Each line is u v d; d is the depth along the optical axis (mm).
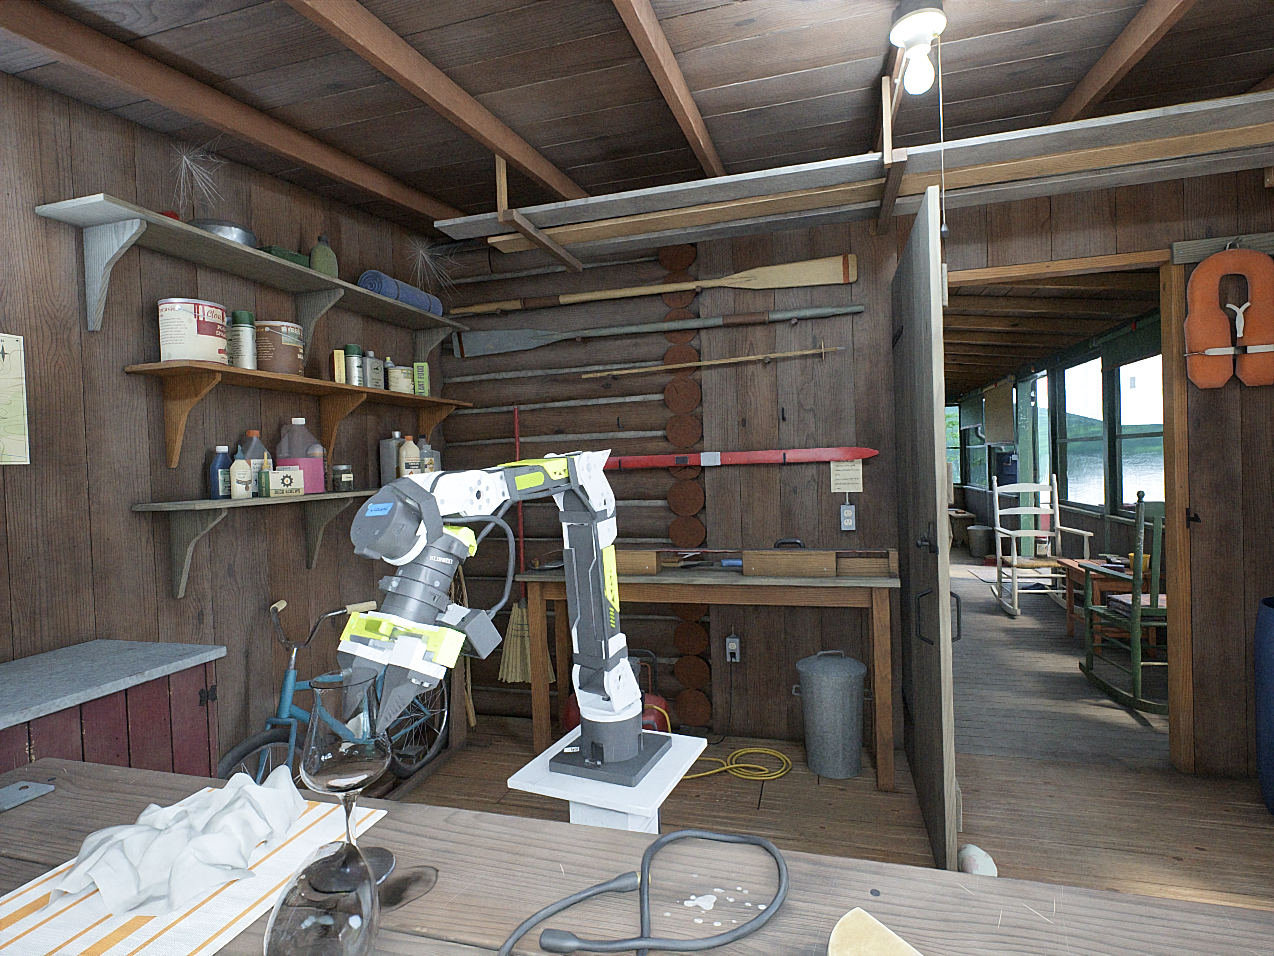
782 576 2544
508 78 1781
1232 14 1688
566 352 3172
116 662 1523
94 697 1342
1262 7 1663
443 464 3379
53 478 1670
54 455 1673
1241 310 2353
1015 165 1917
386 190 2414
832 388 2833
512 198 2800
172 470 1975
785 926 531
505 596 757
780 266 2859
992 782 2496
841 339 2817
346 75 1713
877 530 2799
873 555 2806
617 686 939
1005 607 5158
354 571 2721
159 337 1948
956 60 1838
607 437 3168
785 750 2833
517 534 3301
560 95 1898
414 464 2819
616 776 901
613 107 2000
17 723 1214
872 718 2726
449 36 1565
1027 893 560
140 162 1909
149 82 1564
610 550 931
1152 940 502
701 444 3008
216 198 2147
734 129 2219
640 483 3094
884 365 2773
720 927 532
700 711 3034
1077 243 2566
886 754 2448
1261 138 1801
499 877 608
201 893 595
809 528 2876
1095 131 1728
